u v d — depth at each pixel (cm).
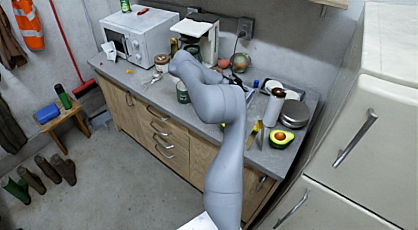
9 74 166.5
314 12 84.7
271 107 82.4
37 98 192.8
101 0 204.2
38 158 166.0
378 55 37.2
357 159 38.9
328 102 73.8
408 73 31.7
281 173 71.5
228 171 42.9
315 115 108.3
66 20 186.8
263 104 100.6
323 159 46.2
